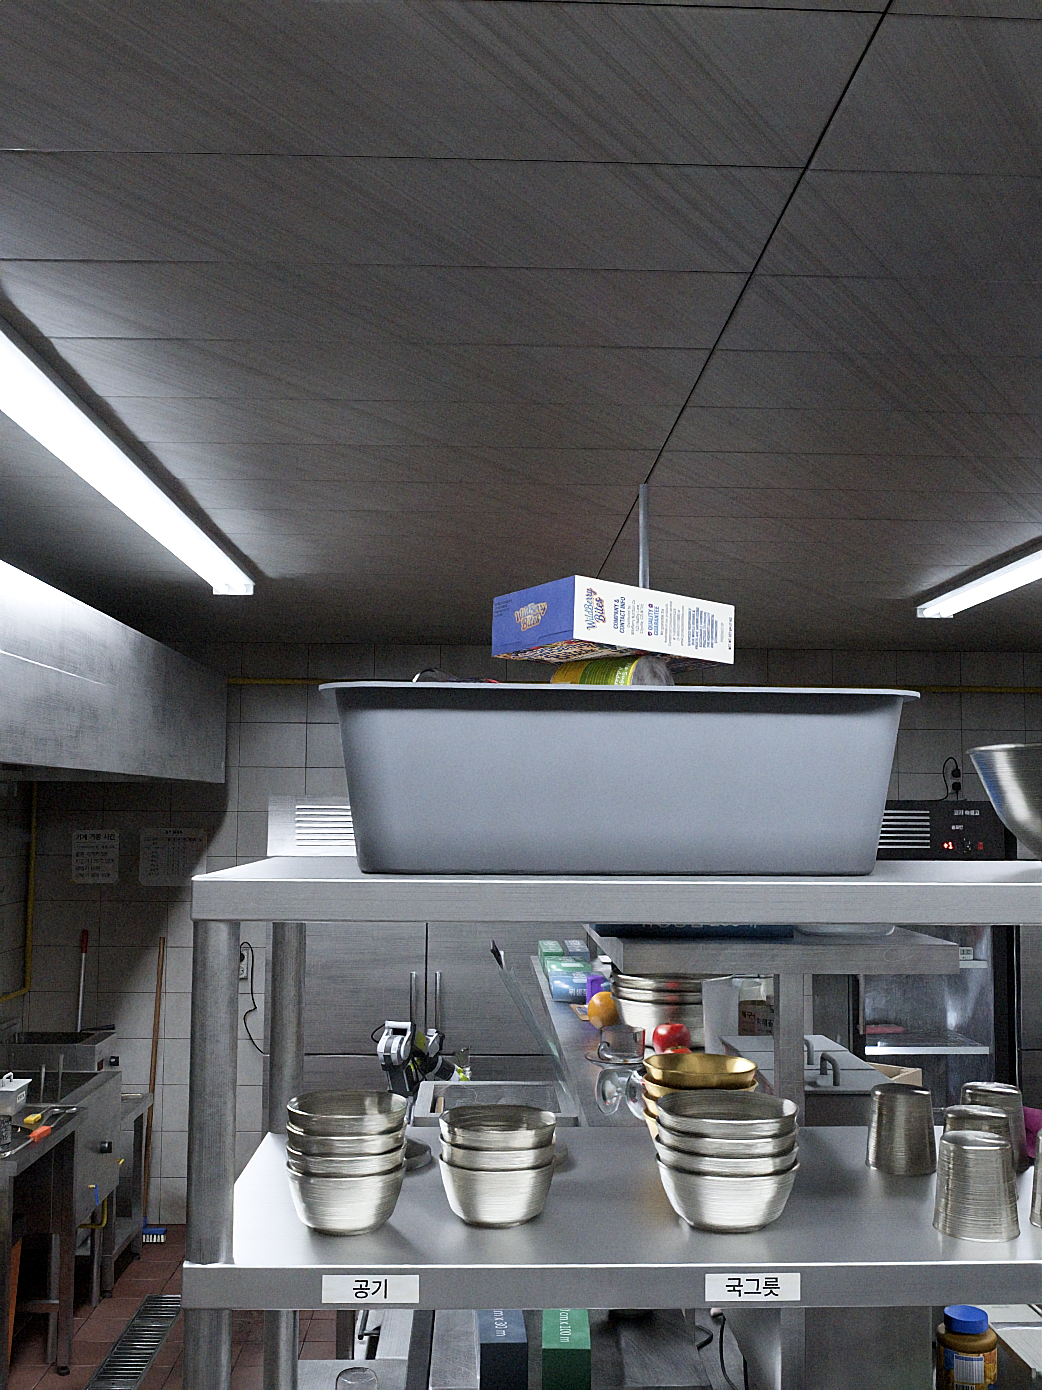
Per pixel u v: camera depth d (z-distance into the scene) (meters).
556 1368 1.584
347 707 1.106
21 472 2.944
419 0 1.207
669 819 1.116
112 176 1.548
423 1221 1.127
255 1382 4.186
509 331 2.052
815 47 1.274
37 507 3.294
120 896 5.880
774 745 1.119
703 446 2.691
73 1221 4.262
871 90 1.347
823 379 2.264
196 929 1.042
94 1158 4.578
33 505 3.270
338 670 6.001
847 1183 1.250
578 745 1.108
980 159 1.488
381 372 2.249
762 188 1.568
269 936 5.102
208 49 1.285
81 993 5.782
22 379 2.167
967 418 2.480
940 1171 1.115
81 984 5.789
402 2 1.208
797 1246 1.068
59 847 5.889
